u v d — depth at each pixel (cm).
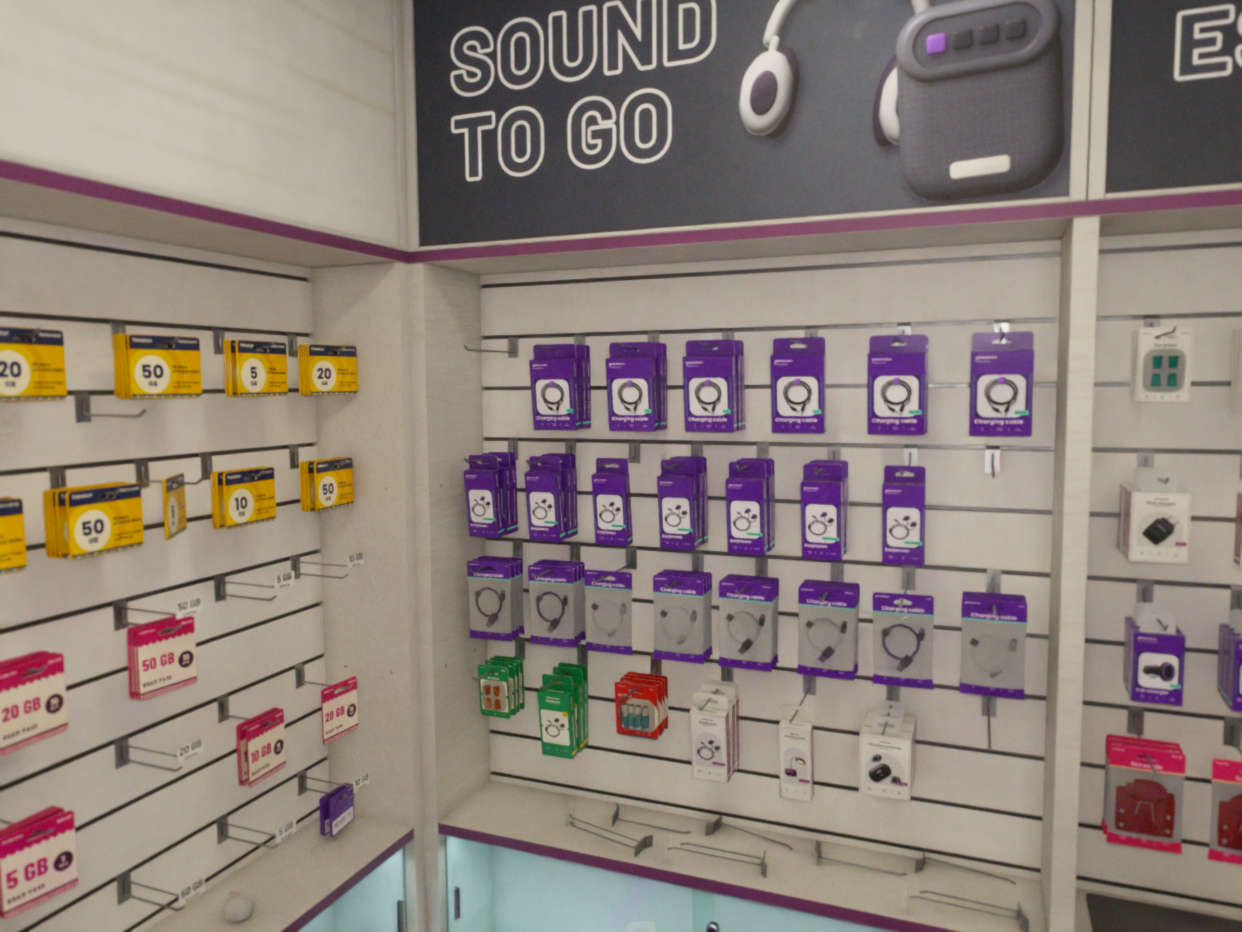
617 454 192.5
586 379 185.6
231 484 155.5
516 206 173.1
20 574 132.3
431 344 184.7
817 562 178.1
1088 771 162.5
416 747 189.0
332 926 199.0
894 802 176.1
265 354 162.4
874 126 147.3
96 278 142.5
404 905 191.7
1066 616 141.6
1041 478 161.6
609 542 180.5
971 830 171.0
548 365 181.0
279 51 148.9
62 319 138.6
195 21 133.0
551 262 182.3
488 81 173.2
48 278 135.2
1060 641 142.2
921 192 145.4
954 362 165.5
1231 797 143.6
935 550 169.4
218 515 155.1
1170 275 151.6
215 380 165.0
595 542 196.1
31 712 123.7
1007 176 140.4
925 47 143.4
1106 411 156.8
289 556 184.3
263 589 177.4
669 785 194.0
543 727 188.3
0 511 118.8
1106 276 155.2
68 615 140.6
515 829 187.8
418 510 186.4
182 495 152.7
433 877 192.4
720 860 174.9
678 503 173.0
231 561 169.6
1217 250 148.8
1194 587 153.9
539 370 182.0
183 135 131.5
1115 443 156.7
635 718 181.3
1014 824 168.0
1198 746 155.6
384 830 187.8
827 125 150.1
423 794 191.7
